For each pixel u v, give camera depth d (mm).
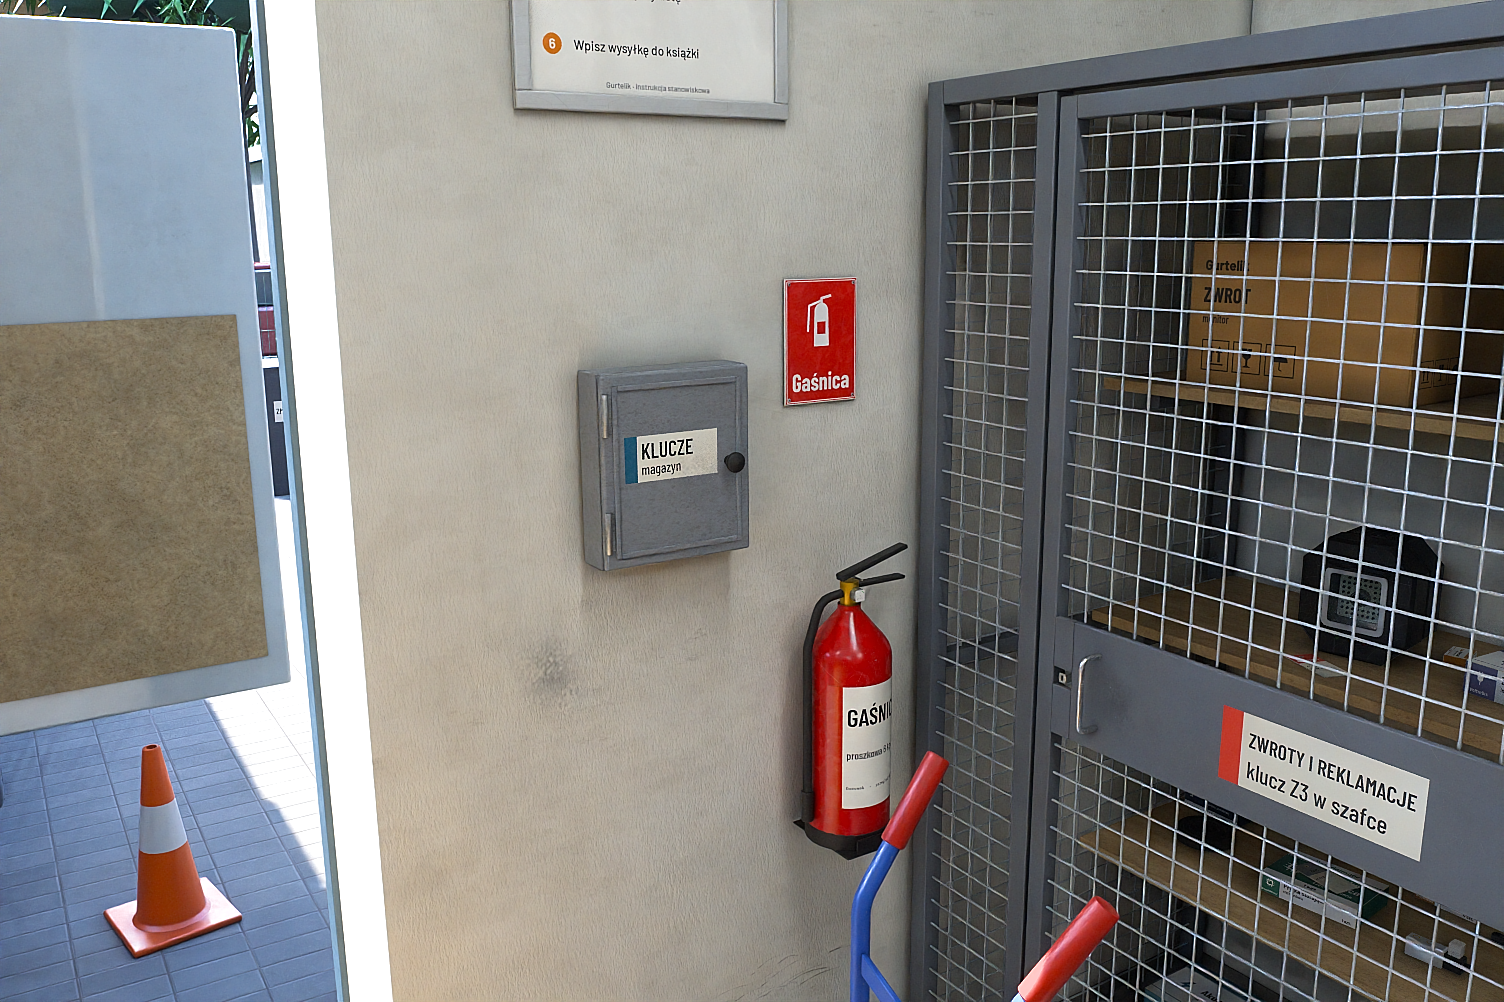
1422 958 2138
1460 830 1474
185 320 3204
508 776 1935
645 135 1873
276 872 3571
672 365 1931
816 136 2037
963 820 2508
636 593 2003
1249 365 2190
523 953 2004
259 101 1922
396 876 1861
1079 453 2440
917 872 2405
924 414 2224
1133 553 2576
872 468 2222
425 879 1888
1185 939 2937
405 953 1891
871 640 2096
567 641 1950
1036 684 2075
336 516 1810
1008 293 2036
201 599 3345
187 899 3267
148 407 3192
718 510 1966
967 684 2446
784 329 2061
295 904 3399
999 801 2556
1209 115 2457
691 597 2061
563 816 2001
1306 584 2238
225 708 4813
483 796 1917
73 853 3679
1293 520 1635
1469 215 2236
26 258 2990
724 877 2201
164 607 3297
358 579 1753
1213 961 2936
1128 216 2465
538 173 1793
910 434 2256
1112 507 2519
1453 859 1486
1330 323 2057
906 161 2145
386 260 1697
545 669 1938
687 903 2166
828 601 2093
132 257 3116
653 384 1861
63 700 3205
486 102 1734
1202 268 2242
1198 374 2278
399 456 1754
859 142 2085
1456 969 2092
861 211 2112
